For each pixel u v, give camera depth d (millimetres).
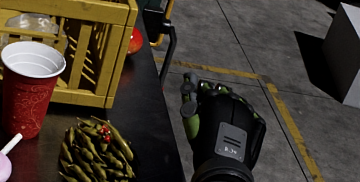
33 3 761
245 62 3052
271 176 2305
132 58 1026
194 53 3009
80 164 741
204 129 651
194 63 2921
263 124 679
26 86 728
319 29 3662
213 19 3408
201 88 708
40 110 762
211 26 3323
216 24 3360
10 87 740
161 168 799
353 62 2894
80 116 857
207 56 3013
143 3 1659
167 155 825
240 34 3322
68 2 764
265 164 2362
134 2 794
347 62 2973
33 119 766
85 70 936
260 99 2775
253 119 674
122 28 793
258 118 686
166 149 836
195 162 641
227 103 667
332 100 2928
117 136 728
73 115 855
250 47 3213
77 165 737
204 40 3157
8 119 772
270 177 2298
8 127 779
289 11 3793
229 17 3484
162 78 1813
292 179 2317
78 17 778
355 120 2815
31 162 755
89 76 924
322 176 2376
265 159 2390
